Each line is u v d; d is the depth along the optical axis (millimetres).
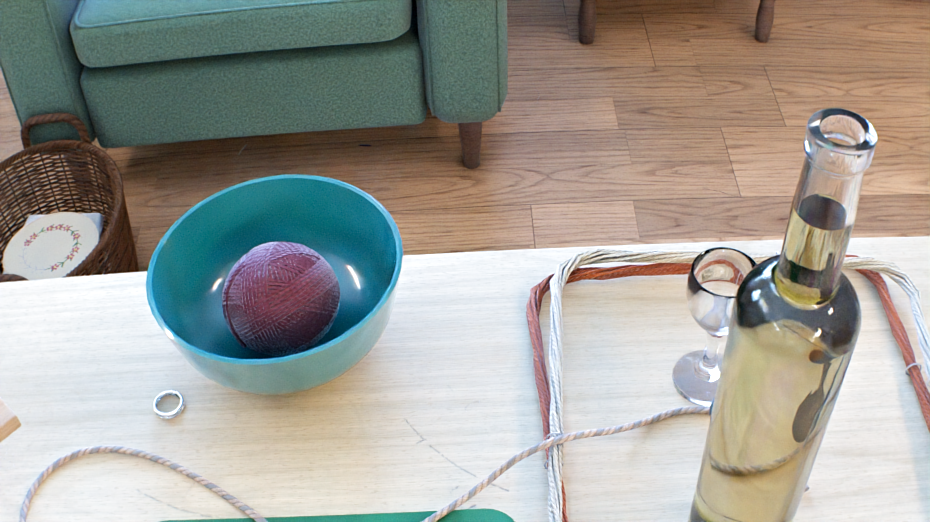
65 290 823
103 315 806
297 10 1639
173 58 1687
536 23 2288
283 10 1638
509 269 825
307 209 796
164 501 705
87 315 806
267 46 1683
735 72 2177
